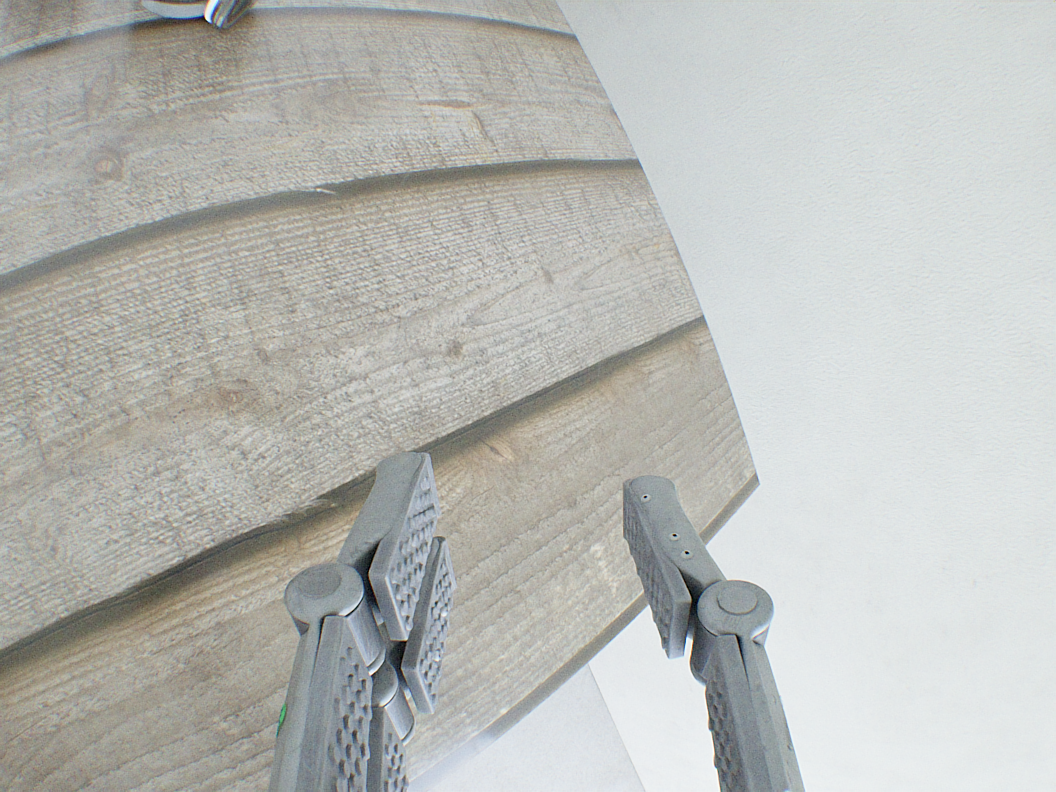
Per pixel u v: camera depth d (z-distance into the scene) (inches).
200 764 8.58
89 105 9.10
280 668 10.52
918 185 19.51
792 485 30.31
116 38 9.47
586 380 18.21
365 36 14.97
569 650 15.72
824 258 24.64
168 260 10.52
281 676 10.48
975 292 19.04
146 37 10.11
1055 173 13.75
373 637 3.48
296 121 13.10
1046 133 13.34
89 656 7.73
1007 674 20.53
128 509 9.16
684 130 27.71
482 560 14.50
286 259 12.50
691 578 3.94
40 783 5.68
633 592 17.86
